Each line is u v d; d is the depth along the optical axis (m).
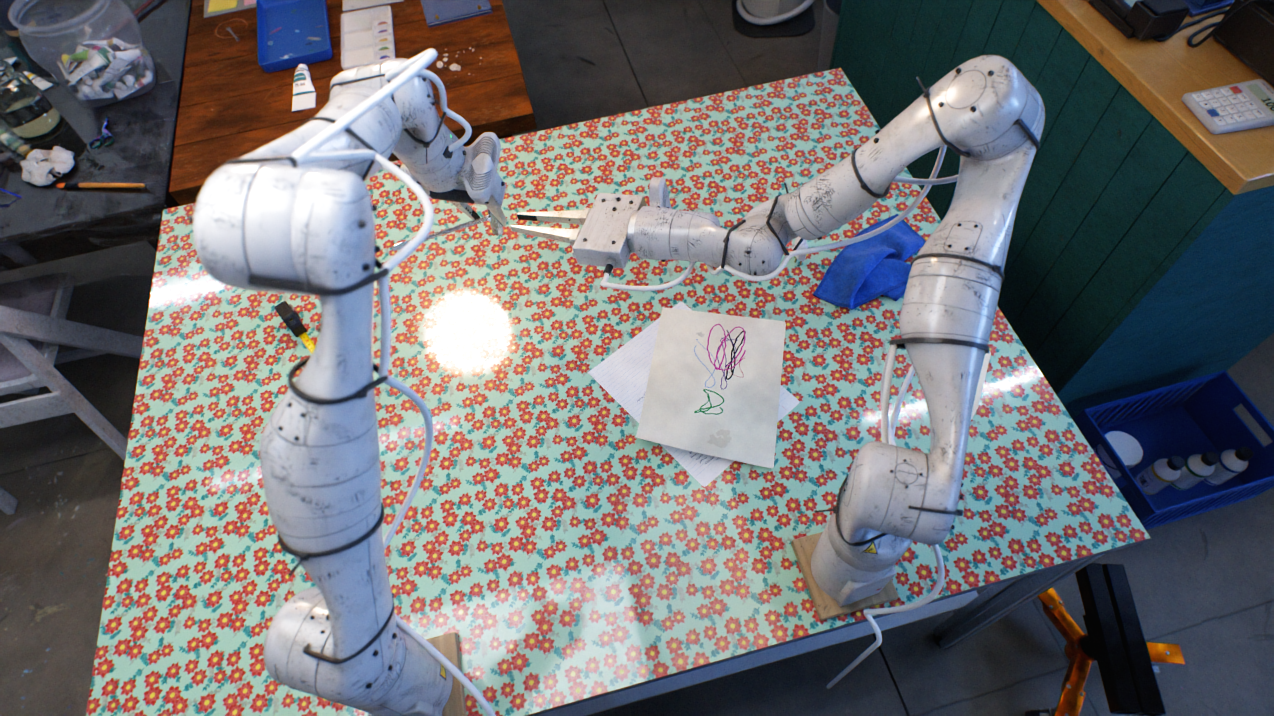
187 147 1.610
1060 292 1.692
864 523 0.746
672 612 0.997
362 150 0.604
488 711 0.769
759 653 1.499
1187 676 1.645
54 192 1.596
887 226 0.950
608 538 1.058
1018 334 1.887
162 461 1.164
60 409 1.781
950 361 0.730
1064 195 1.603
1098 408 1.819
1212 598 1.733
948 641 1.635
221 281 0.505
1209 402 1.915
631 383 1.198
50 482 2.058
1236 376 2.048
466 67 1.715
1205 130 1.253
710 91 2.836
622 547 1.050
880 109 2.290
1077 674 1.576
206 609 1.032
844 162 0.867
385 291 0.560
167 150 1.653
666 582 1.020
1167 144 1.320
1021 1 1.584
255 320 1.310
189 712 0.960
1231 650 1.670
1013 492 1.065
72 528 1.978
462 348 1.254
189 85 1.732
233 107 1.678
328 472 0.570
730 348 1.224
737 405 1.164
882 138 0.823
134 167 1.627
